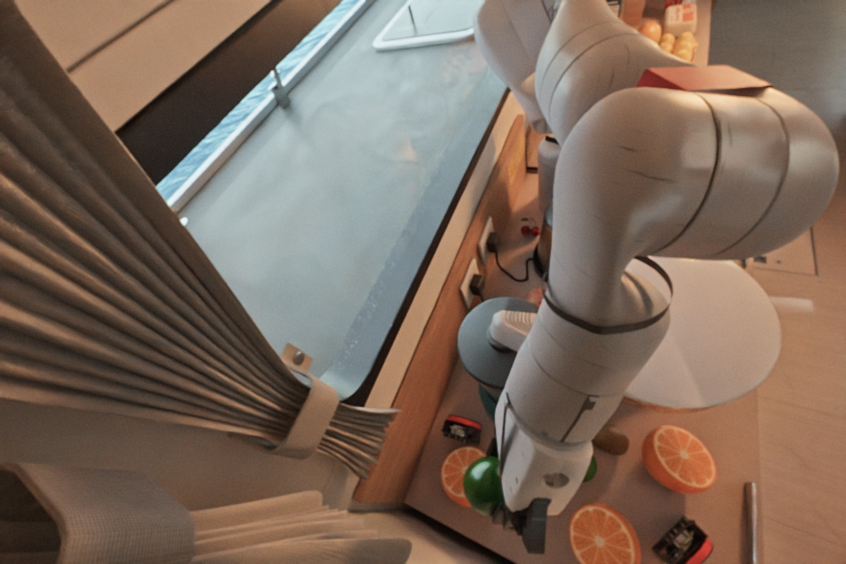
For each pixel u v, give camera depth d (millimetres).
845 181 1691
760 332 476
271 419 292
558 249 176
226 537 189
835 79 2038
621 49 178
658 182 120
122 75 191
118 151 159
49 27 164
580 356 187
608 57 179
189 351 222
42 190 148
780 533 1119
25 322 147
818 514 1119
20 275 148
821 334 1380
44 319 158
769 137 121
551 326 198
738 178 120
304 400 332
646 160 120
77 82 176
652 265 194
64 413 197
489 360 450
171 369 213
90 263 168
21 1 154
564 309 182
